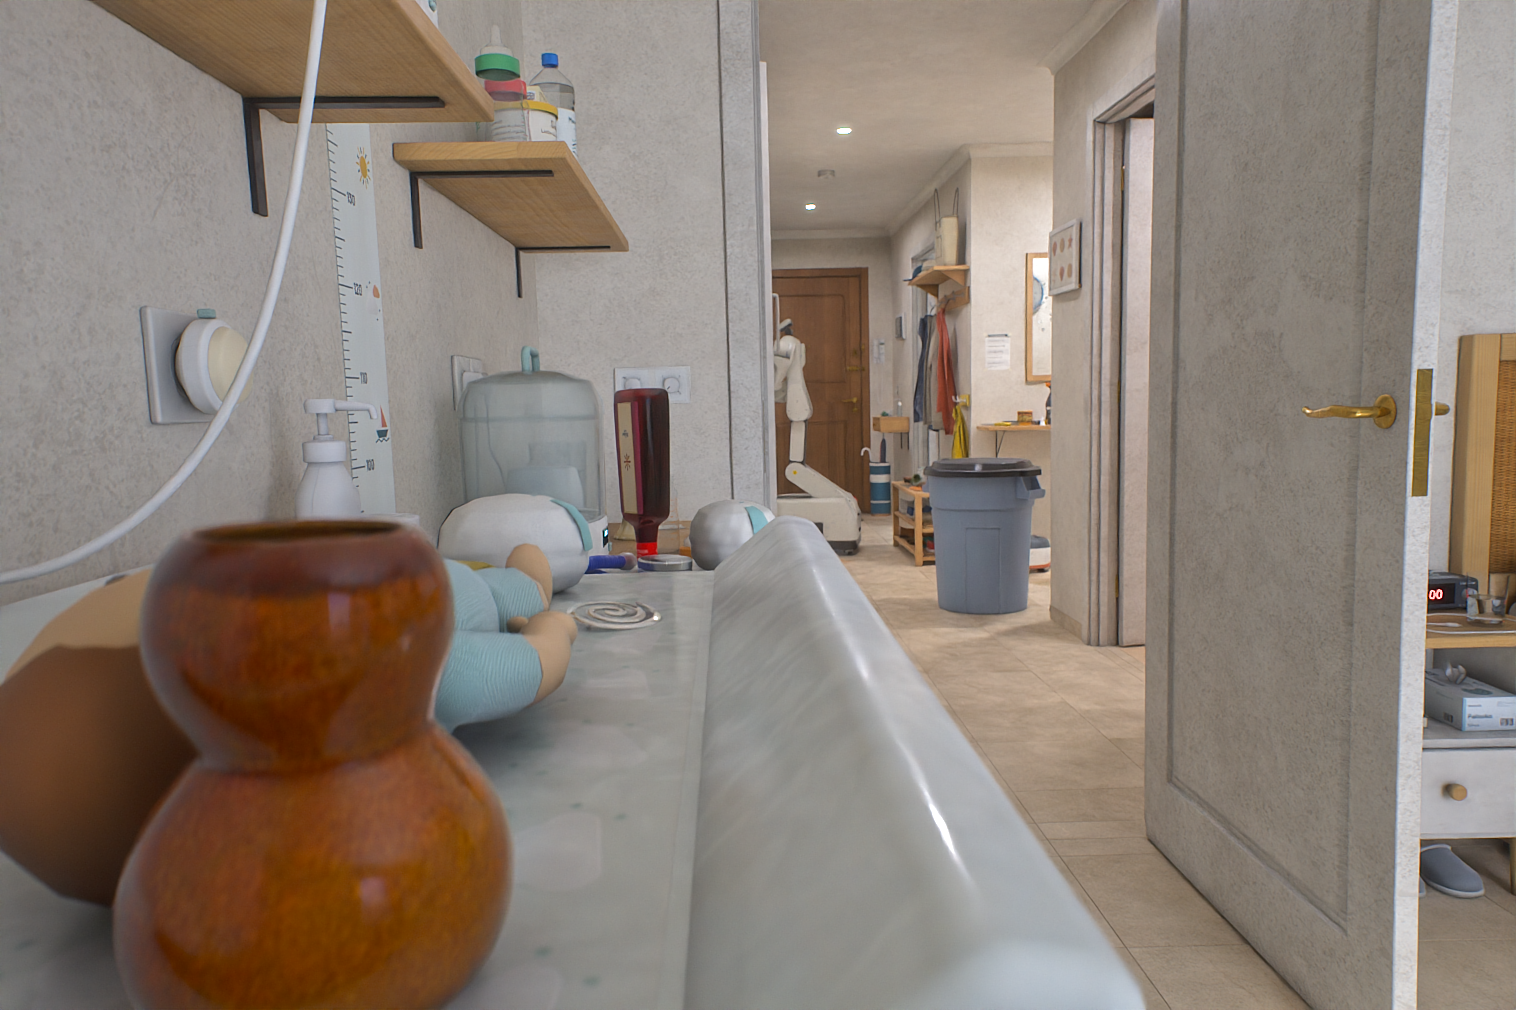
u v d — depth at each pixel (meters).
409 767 0.222
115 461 0.730
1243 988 1.907
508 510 0.710
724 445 2.412
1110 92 3.999
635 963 0.251
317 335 1.091
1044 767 3.017
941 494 5.108
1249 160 1.951
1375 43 1.592
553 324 2.372
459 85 0.913
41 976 0.256
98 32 0.732
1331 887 1.758
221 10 0.737
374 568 0.212
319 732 0.209
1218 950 2.033
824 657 0.383
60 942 0.272
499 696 0.379
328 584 0.206
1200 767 2.224
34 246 0.656
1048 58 4.624
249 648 0.201
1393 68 1.538
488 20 1.965
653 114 2.331
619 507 2.419
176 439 0.810
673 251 2.363
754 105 2.334
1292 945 1.884
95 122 0.724
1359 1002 1.692
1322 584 1.749
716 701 0.444
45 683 0.259
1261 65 1.904
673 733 0.421
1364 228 1.622
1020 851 0.218
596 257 2.359
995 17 4.136
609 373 2.387
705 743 0.402
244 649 0.200
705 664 0.529
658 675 0.509
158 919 0.202
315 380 1.081
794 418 7.126
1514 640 2.115
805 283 9.324
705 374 2.394
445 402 1.572
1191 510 2.225
